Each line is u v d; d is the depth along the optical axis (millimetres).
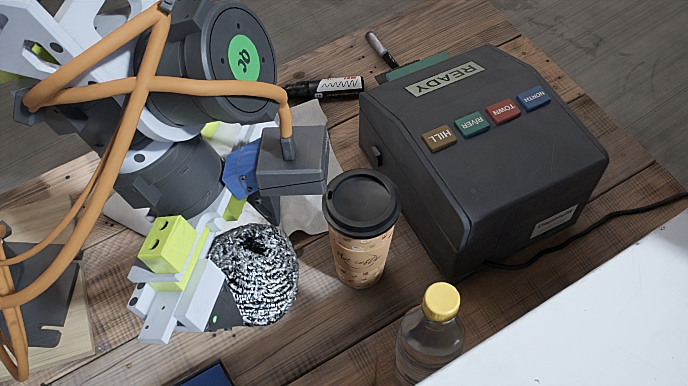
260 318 510
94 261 845
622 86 2174
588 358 496
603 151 745
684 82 2182
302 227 858
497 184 722
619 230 862
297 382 762
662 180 903
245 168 430
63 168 922
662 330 507
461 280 832
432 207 763
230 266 505
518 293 817
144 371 770
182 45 333
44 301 789
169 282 425
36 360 761
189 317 420
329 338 790
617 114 2112
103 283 829
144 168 406
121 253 851
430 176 732
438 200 738
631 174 909
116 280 831
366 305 811
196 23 321
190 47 326
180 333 794
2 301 378
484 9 1080
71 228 853
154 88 319
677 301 520
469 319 800
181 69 333
